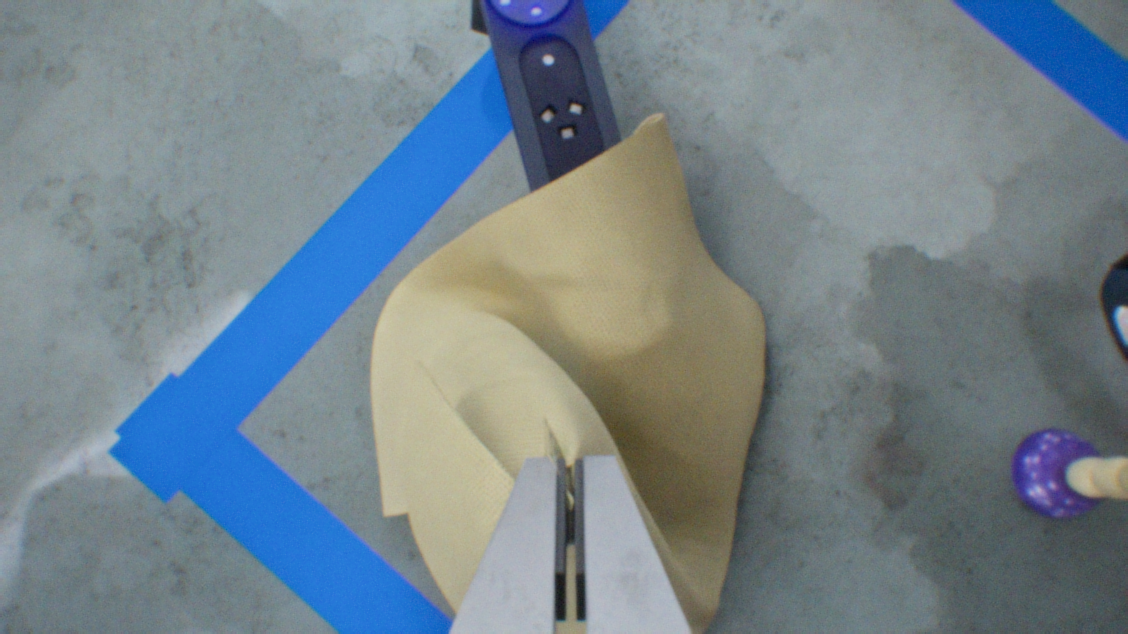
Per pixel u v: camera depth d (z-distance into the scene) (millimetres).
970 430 393
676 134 405
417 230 391
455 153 397
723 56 412
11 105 389
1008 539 387
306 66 399
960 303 402
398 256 389
